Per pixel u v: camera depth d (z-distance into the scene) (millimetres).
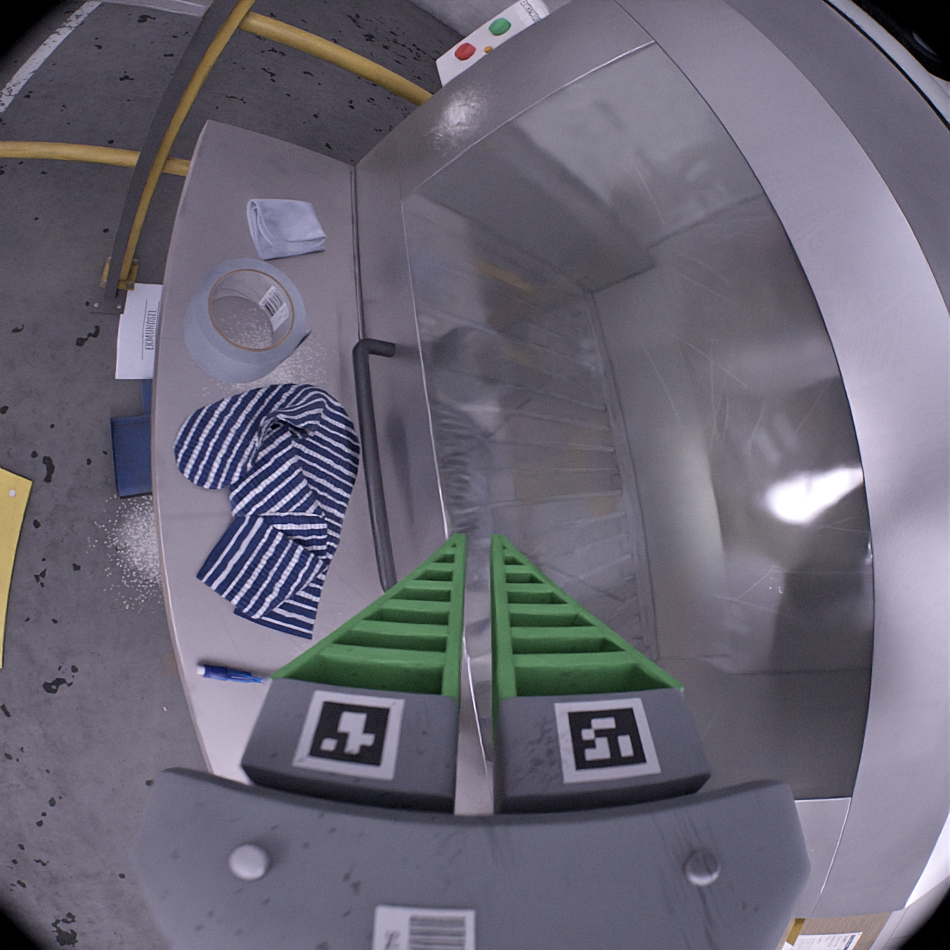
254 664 333
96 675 804
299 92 1589
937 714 128
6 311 696
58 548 801
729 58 184
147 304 1065
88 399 914
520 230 339
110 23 701
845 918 415
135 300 1034
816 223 181
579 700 80
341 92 1812
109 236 952
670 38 210
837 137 151
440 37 2923
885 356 165
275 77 1478
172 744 904
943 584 140
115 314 984
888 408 167
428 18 2887
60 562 799
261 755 65
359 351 413
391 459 453
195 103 1159
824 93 147
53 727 658
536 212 327
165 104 458
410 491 435
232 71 1286
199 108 1176
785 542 656
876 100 136
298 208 422
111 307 968
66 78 651
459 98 375
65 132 738
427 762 68
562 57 283
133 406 1020
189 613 302
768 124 183
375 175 478
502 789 65
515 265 345
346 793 64
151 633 956
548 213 316
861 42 134
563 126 299
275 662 347
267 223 399
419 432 423
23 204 680
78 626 801
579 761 67
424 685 95
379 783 63
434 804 65
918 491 155
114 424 958
